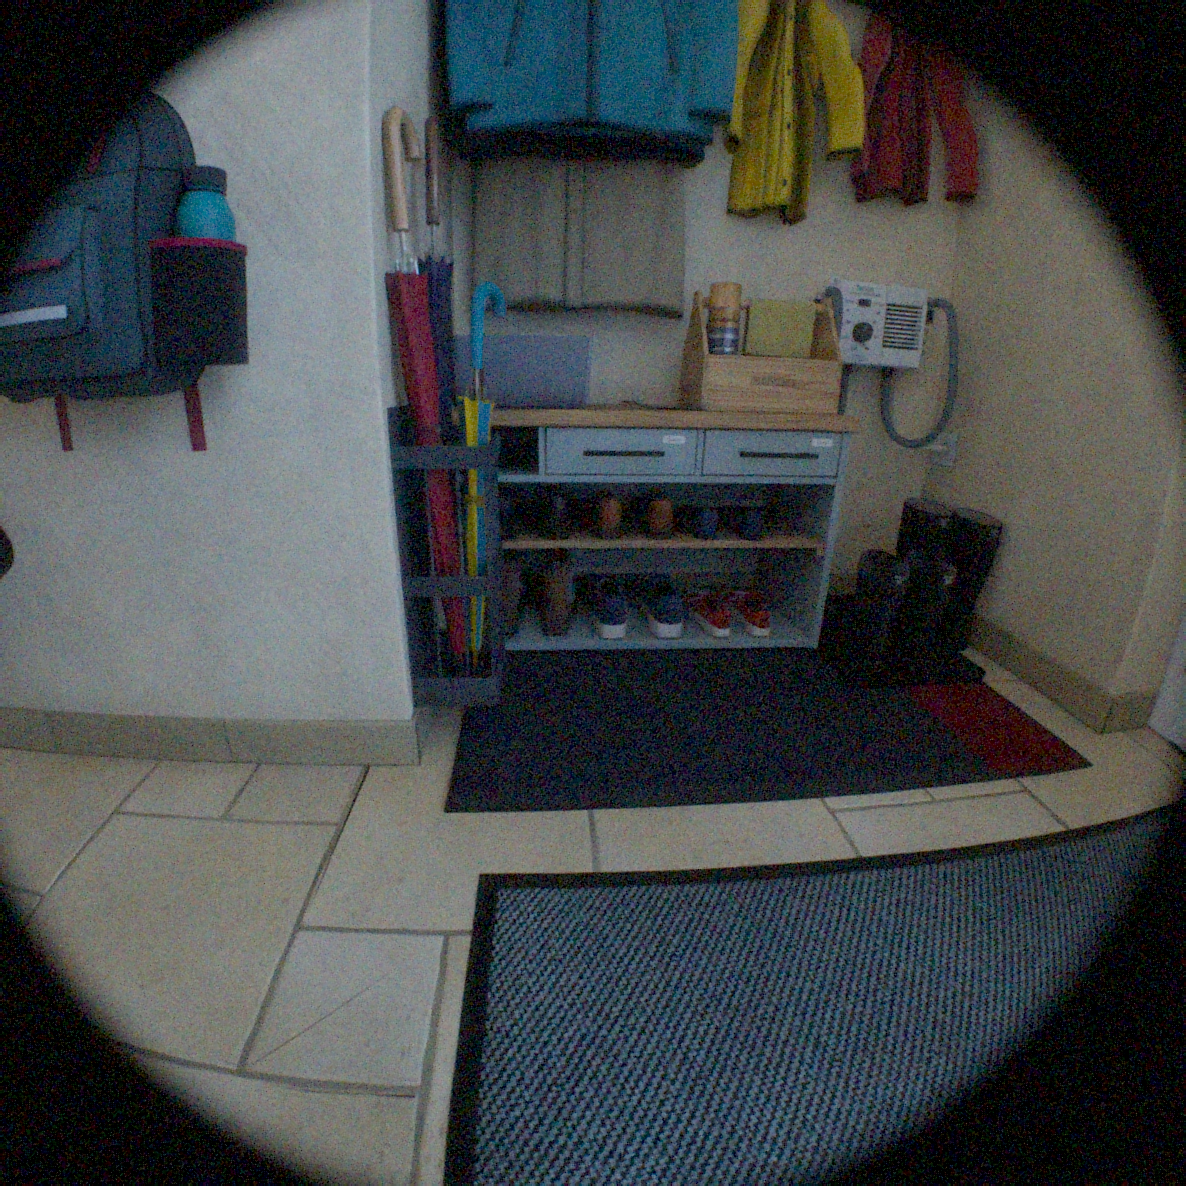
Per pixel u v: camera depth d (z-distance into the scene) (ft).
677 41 2.895
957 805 2.573
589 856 2.336
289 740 2.794
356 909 2.044
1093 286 2.951
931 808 2.565
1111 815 2.392
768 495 4.783
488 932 1.970
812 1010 1.658
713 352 3.632
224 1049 1.483
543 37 2.854
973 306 4.110
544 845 2.391
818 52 3.420
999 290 3.810
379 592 2.586
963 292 4.208
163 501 2.396
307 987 1.727
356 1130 1.315
